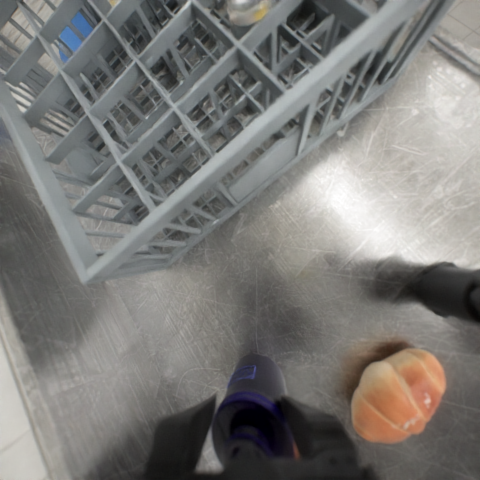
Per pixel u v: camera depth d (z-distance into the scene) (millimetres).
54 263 258
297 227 250
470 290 155
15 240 237
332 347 229
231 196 211
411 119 226
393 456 207
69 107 366
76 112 370
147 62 199
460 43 212
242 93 221
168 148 297
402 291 216
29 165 197
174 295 288
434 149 218
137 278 306
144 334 296
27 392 175
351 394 221
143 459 203
